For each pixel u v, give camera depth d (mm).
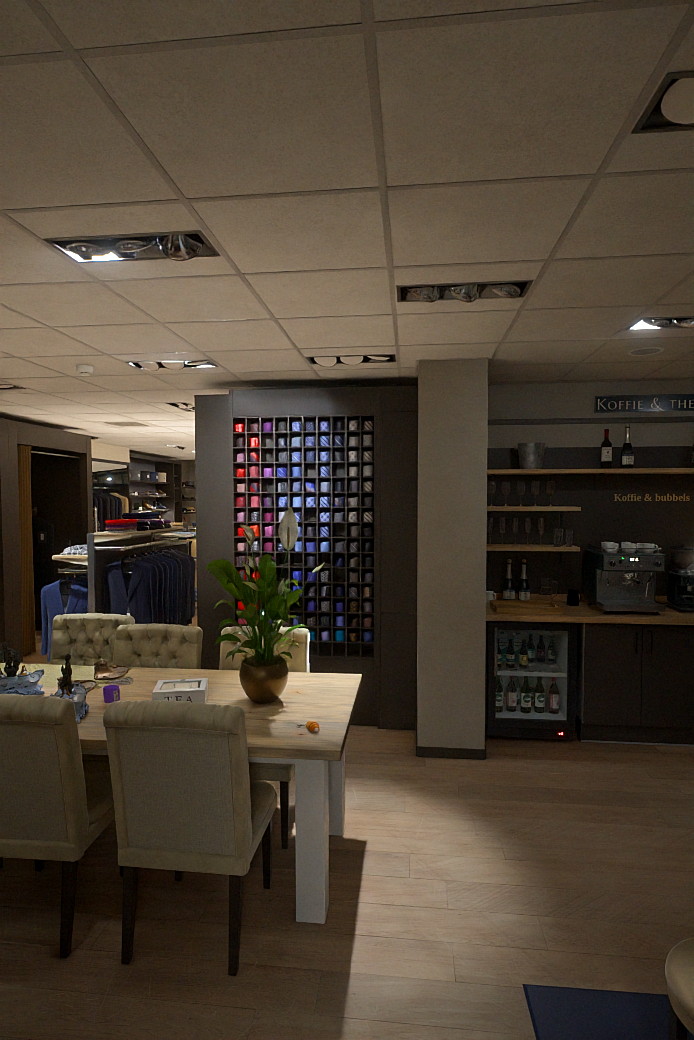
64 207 1846
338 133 1478
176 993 2089
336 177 1680
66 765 2205
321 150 1550
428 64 1244
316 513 4469
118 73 1268
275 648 3378
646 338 3370
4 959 2245
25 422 6991
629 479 4620
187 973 2177
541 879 2710
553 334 3292
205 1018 1988
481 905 2537
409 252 2193
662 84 1299
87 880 2709
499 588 4770
